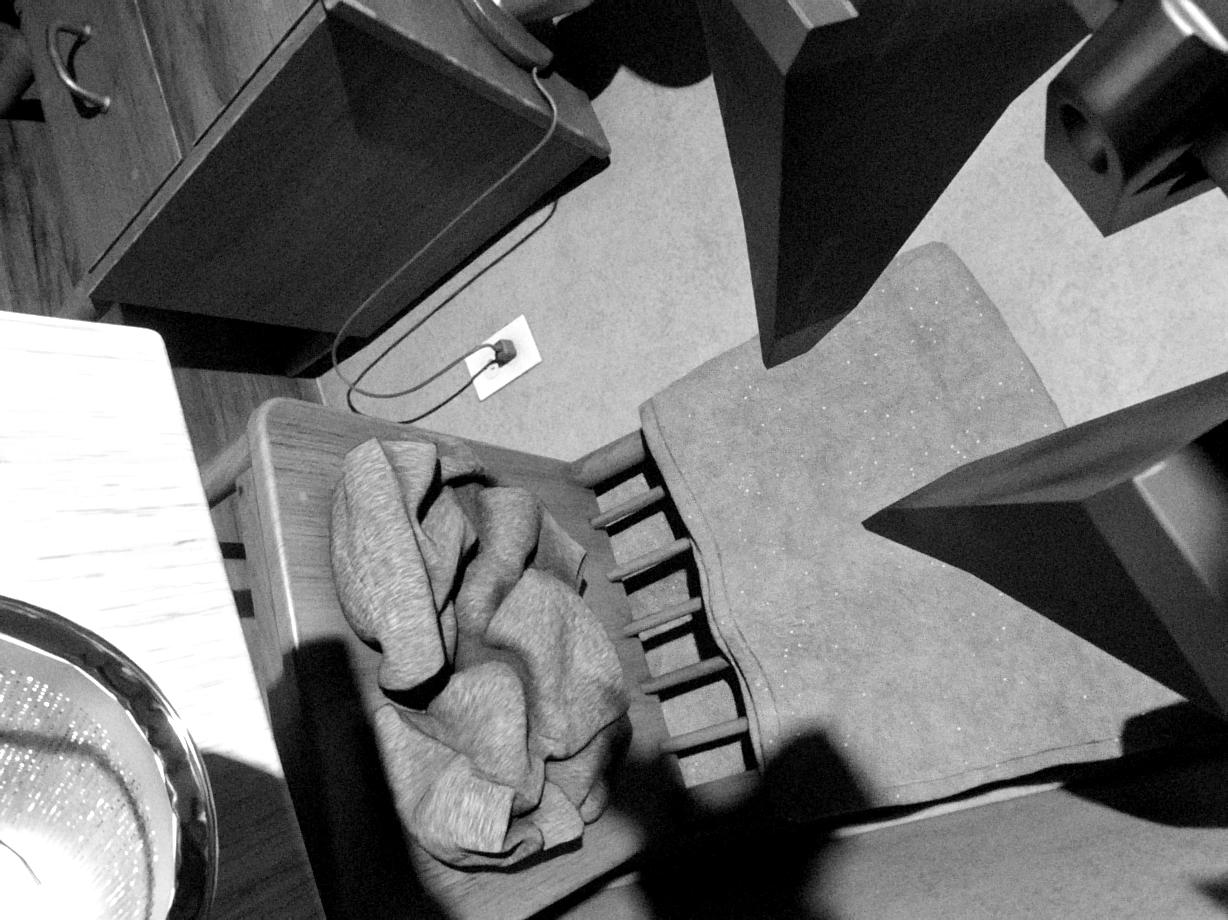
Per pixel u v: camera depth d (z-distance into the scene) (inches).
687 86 36.87
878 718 27.19
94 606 7.73
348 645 22.36
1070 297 28.73
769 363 5.86
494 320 42.99
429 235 39.71
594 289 39.61
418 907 20.44
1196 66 2.02
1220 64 1.99
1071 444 4.01
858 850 30.66
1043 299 29.19
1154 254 27.37
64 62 34.91
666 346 37.50
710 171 36.28
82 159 34.05
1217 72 2.01
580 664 25.56
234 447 24.84
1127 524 2.63
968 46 3.70
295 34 26.52
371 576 21.57
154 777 4.61
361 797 20.60
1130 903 19.61
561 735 24.02
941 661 26.63
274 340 49.45
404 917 20.03
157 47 31.32
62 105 35.01
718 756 32.78
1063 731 24.14
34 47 36.43
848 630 28.11
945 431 27.54
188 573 8.62
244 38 27.90
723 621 29.73
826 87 3.41
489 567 26.17
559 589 26.30
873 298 29.14
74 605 7.60
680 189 37.09
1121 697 23.51
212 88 28.92
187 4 29.79
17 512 7.56
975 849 26.41
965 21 3.52
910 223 4.96
